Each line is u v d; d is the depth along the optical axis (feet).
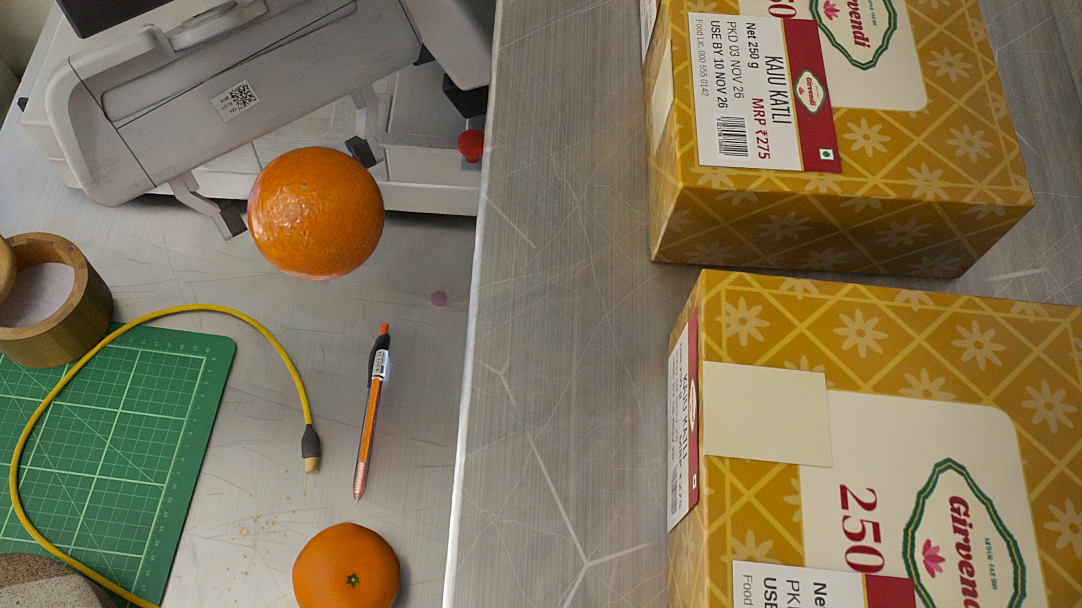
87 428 2.114
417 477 2.101
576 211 0.950
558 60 1.048
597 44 1.063
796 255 0.897
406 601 1.969
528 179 0.967
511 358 0.866
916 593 0.636
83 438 2.102
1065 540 0.659
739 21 0.891
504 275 0.909
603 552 0.782
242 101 1.546
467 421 0.835
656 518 0.799
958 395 0.710
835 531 0.655
